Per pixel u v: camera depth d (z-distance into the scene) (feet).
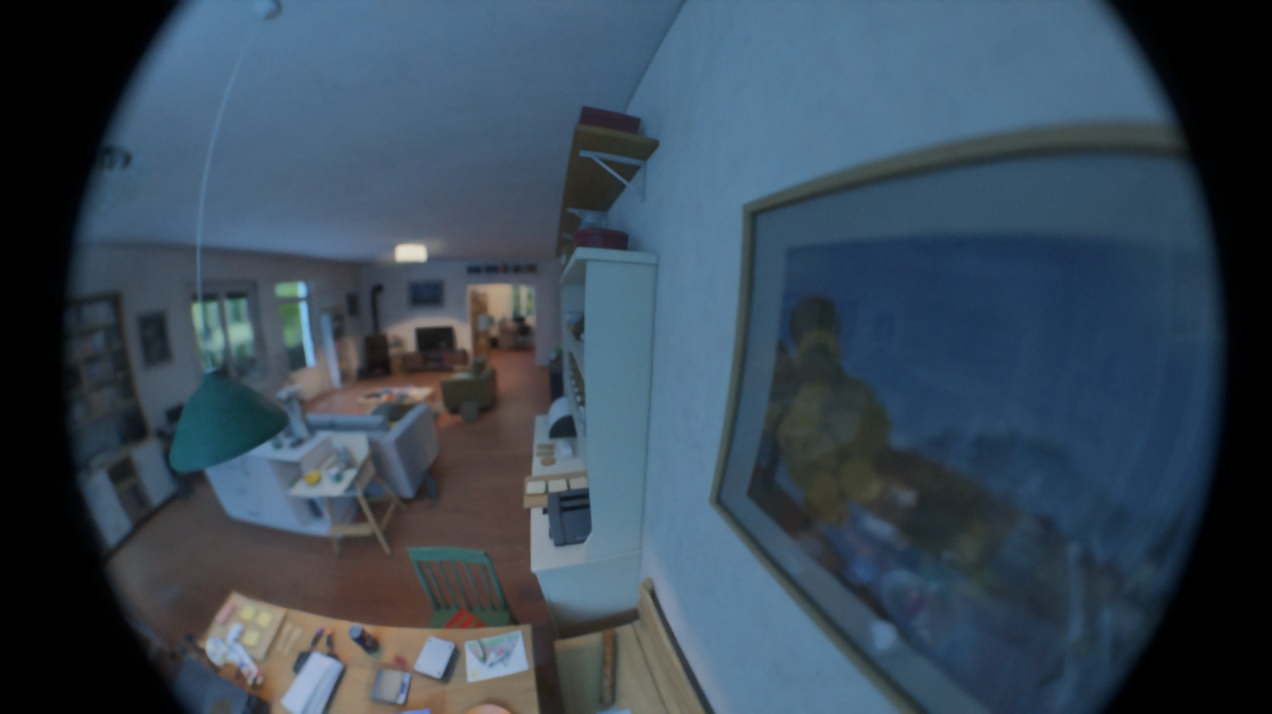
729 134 1.255
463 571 4.365
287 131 1.467
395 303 17.086
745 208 1.142
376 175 3.963
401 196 5.448
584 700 1.762
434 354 18.012
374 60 1.306
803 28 0.614
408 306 17.533
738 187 1.262
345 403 10.814
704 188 1.570
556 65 2.283
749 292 1.209
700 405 1.760
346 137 2.377
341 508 4.172
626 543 3.013
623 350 2.433
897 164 0.480
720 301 1.514
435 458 7.936
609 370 2.427
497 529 5.861
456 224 9.125
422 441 7.123
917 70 0.339
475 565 4.616
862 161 0.625
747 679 1.013
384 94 1.907
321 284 11.006
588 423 2.466
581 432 3.790
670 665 1.804
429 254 14.954
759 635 1.025
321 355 11.326
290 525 3.025
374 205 5.516
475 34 1.533
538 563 2.688
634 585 3.308
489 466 8.528
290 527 3.022
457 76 2.098
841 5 0.421
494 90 2.555
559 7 1.422
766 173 1.058
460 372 13.963
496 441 10.255
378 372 16.231
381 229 7.892
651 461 2.678
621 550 3.017
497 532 5.761
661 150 2.157
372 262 14.740
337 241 7.907
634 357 2.487
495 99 2.754
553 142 4.239
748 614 1.144
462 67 1.970
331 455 4.290
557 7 1.419
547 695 2.214
